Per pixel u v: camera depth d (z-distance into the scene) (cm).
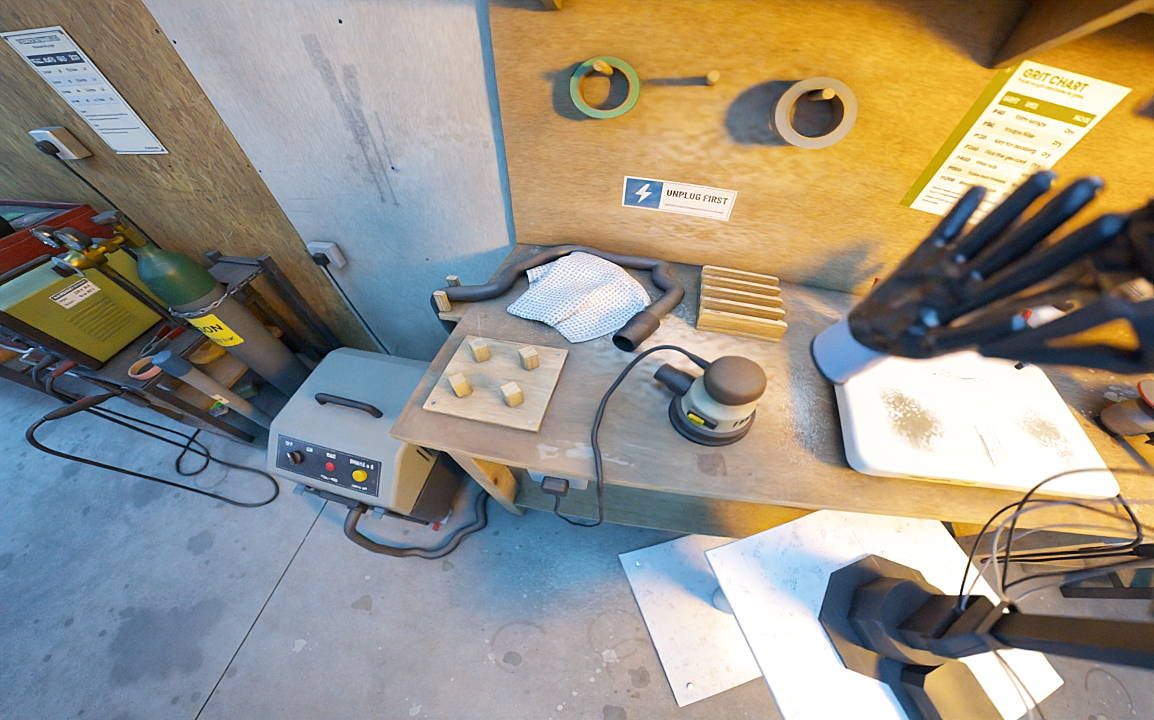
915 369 56.6
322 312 127.9
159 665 79.9
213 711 74.8
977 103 42.0
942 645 33.1
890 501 46.6
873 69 42.0
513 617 99.9
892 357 27.6
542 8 42.6
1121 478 48.8
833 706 39.2
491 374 57.6
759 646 44.6
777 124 47.0
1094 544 61.9
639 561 112.1
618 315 68.4
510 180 69.4
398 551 103.8
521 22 44.4
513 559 112.3
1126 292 47.6
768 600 49.0
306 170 74.1
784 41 41.6
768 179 60.2
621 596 105.9
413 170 71.6
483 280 99.4
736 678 89.1
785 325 63.0
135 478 116.4
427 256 94.3
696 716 83.3
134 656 80.4
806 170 57.2
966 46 37.0
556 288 70.5
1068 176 46.4
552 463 49.6
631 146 59.7
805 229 67.3
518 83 52.4
